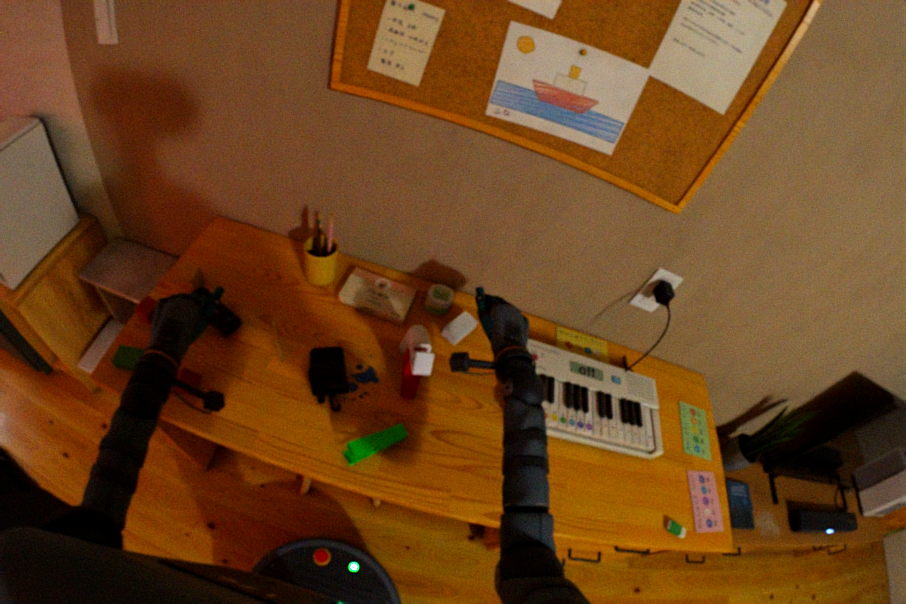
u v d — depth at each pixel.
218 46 0.522
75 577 0.068
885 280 0.570
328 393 0.650
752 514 0.994
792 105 0.418
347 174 0.708
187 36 0.504
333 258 0.753
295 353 0.684
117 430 0.360
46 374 1.042
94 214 0.914
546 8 0.420
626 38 0.425
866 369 0.792
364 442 0.578
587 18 0.418
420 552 1.136
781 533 0.981
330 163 0.694
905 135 0.348
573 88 0.500
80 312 0.951
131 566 0.082
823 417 1.016
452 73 0.519
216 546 0.962
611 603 1.142
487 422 0.704
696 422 0.838
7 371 0.972
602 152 0.569
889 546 1.482
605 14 0.407
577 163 0.590
